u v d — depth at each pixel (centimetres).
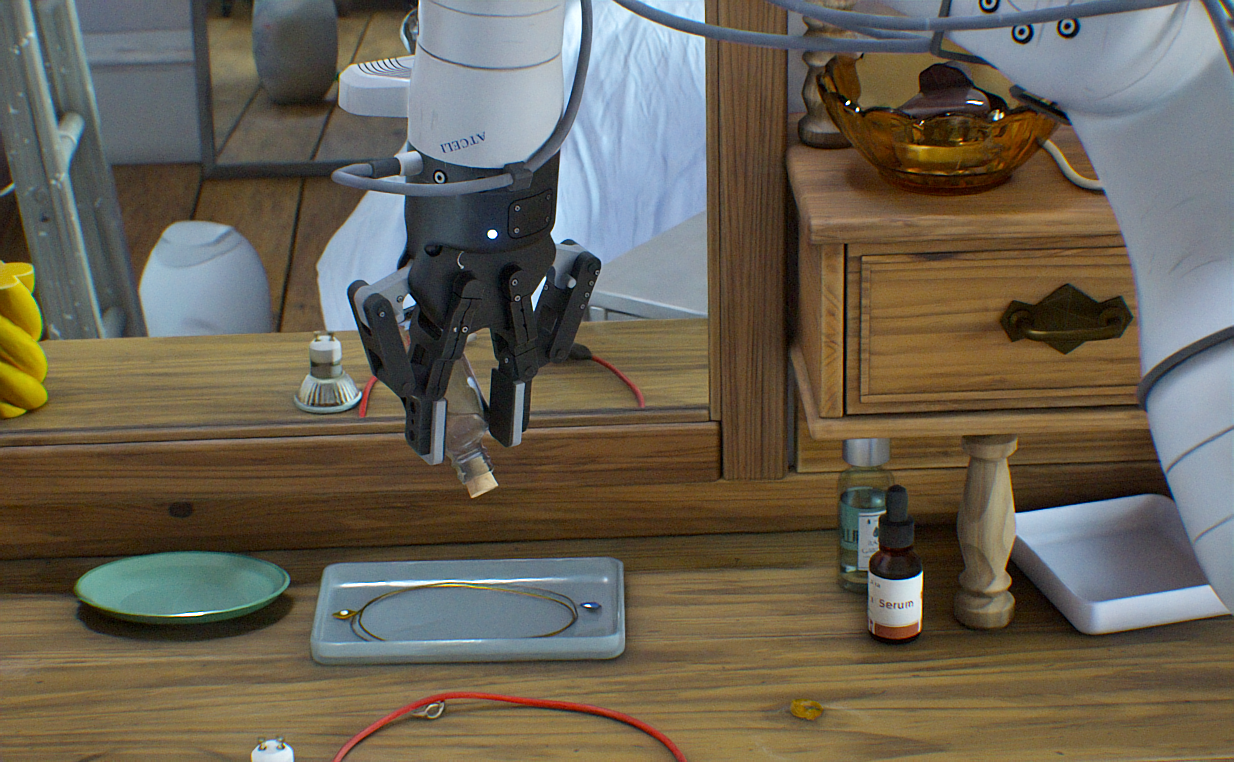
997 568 182.8
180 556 192.4
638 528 196.9
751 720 174.4
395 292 147.6
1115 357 174.4
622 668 180.6
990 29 120.7
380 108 148.7
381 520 196.0
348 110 149.0
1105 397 175.3
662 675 179.7
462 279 148.2
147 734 174.5
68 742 173.8
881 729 173.1
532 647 183.4
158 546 196.1
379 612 188.2
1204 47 123.1
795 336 187.1
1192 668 179.0
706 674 179.7
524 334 151.5
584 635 184.7
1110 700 175.6
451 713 176.0
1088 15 117.8
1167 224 122.4
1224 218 120.8
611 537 197.2
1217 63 123.7
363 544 196.6
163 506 195.0
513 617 187.1
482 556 195.2
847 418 175.1
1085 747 170.7
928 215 169.9
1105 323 172.7
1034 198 172.2
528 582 191.6
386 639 184.8
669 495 196.1
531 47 142.1
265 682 180.0
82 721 176.1
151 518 195.3
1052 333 170.6
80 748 173.1
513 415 154.1
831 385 174.2
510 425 154.4
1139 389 119.6
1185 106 124.1
